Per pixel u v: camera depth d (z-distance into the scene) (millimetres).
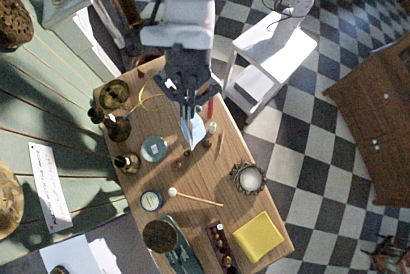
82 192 400
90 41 626
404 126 882
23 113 284
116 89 719
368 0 2076
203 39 186
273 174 1438
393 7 2110
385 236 1168
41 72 382
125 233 758
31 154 274
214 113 703
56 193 304
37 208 241
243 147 675
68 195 342
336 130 1531
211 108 601
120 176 644
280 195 1400
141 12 1817
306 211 1368
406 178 953
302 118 1549
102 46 1033
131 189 635
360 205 1369
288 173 1441
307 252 1286
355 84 1188
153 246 496
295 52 837
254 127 1523
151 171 651
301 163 1460
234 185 645
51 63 443
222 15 1805
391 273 958
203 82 295
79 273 461
